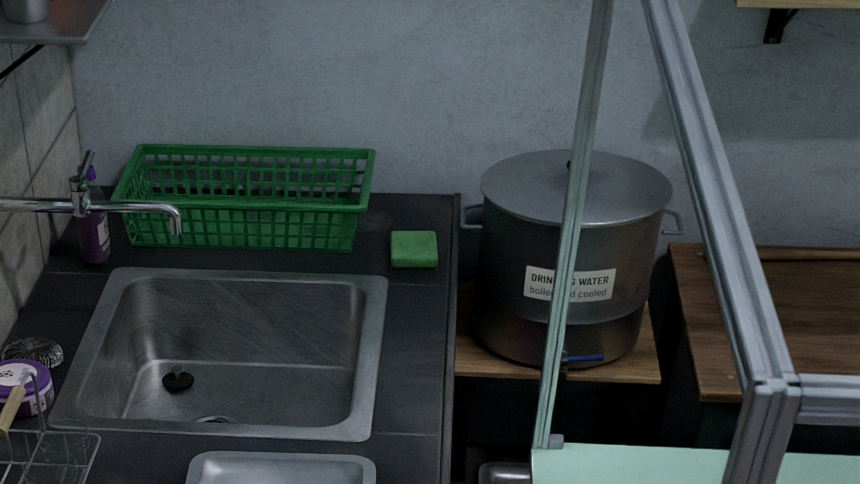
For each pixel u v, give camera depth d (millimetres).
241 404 2194
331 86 2302
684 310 2215
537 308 2180
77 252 2280
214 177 2445
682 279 2293
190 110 2363
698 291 2260
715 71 2204
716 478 1896
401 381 1945
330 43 2252
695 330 2166
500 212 2123
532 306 2182
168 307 2237
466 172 2378
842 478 1887
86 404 1976
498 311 2233
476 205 2243
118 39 2293
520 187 2135
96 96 2368
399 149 2364
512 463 2416
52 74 2232
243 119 2362
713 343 2134
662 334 2489
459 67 2252
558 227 2071
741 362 708
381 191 2423
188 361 2297
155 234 2267
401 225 2318
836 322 2171
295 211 2196
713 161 875
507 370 2263
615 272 2128
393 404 1900
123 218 2248
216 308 2227
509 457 2461
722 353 2111
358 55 2260
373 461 1798
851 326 2160
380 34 2231
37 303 2152
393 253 2188
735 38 2164
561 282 1777
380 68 2270
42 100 2187
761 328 719
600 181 2134
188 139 2401
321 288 2178
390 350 2010
